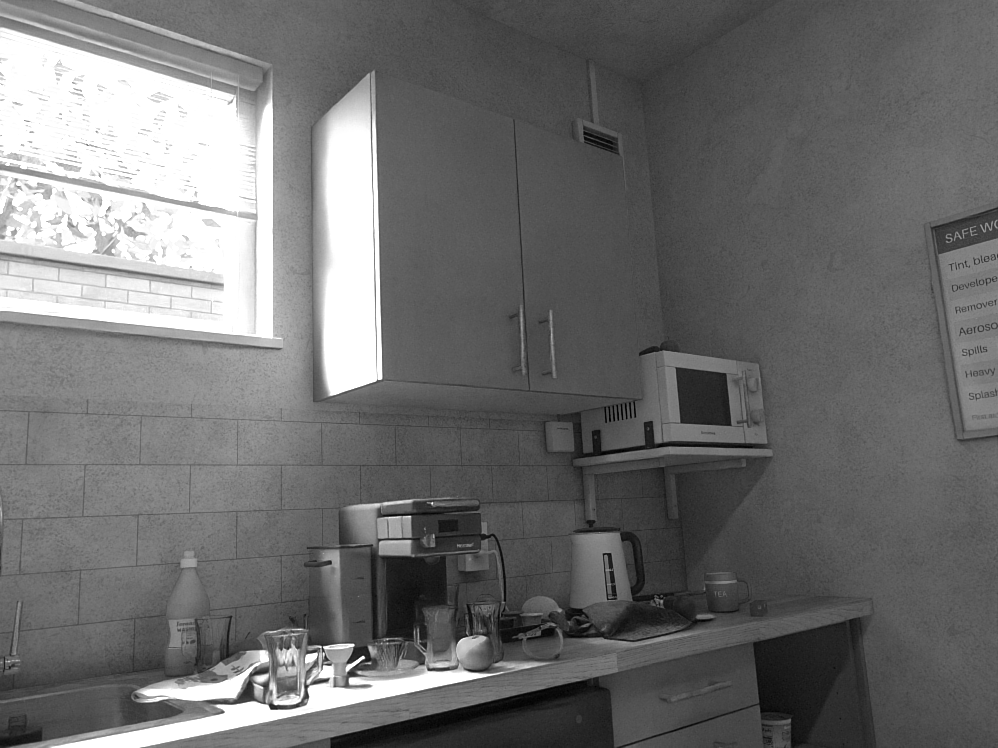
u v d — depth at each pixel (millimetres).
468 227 1868
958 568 1970
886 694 2082
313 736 1130
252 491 1760
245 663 1431
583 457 2406
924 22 2136
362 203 1772
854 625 2138
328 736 1143
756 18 2556
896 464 2106
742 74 2582
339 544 1697
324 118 1961
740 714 1772
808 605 2040
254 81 1981
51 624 1481
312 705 1175
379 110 1767
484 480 2160
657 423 2148
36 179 1651
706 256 2640
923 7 2141
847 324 2241
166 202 1801
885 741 2075
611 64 2790
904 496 2084
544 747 1376
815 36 2387
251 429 1783
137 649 1563
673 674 1662
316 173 1974
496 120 1986
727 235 2581
